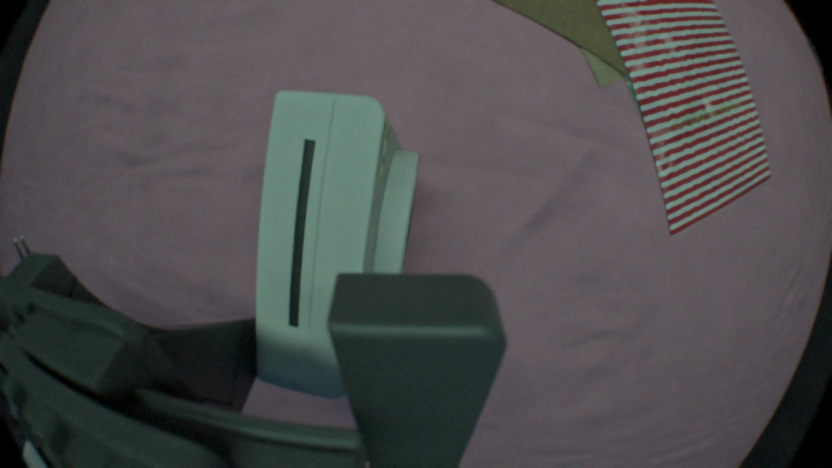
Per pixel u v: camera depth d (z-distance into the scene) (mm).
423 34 214
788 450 143
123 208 244
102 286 259
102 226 249
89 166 241
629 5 193
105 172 241
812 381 171
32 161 245
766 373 239
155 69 224
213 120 229
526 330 241
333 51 218
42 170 246
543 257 233
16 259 272
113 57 223
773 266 221
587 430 254
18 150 245
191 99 227
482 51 214
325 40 217
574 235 229
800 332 228
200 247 245
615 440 255
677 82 202
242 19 216
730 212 218
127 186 241
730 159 210
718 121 206
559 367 245
